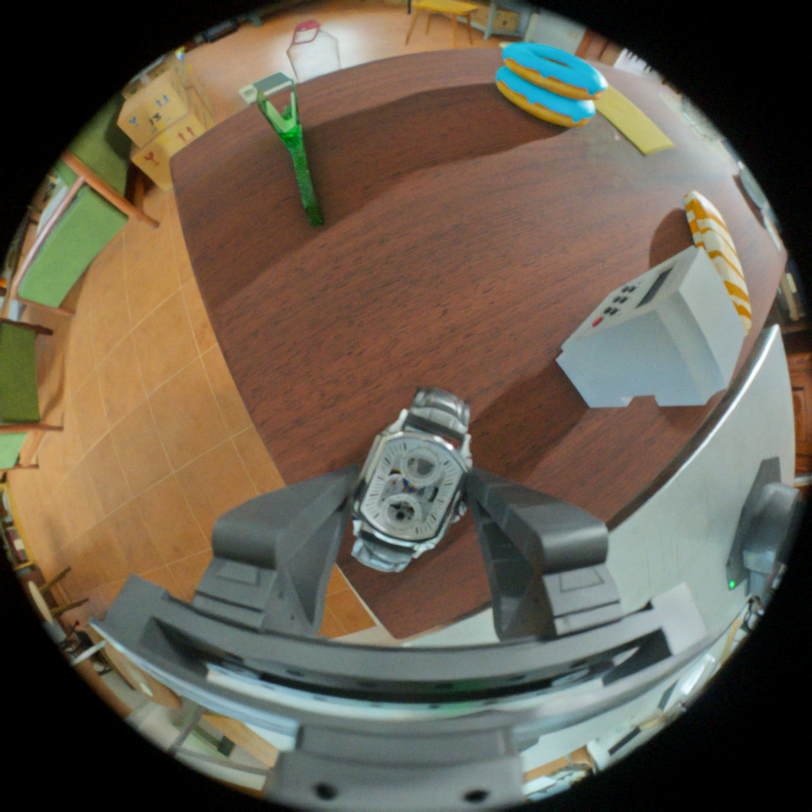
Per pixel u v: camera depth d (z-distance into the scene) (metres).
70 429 1.037
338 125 0.185
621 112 0.183
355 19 1.101
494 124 0.184
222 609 0.054
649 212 0.182
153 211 1.057
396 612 0.177
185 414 1.034
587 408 0.179
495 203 0.182
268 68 1.081
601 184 0.183
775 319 0.611
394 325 0.181
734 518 0.208
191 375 1.037
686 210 0.175
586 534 0.065
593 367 0.147
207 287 0.182
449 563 0.178
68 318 1.051
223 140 0.186
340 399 0.180
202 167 0.185
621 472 0.178
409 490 0.121
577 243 0.181
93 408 1.038
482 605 0.217
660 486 0.214
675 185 0.183
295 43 0.665
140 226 1.056
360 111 0.185
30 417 0.759
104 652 0.717
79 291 1.053
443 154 0.183
